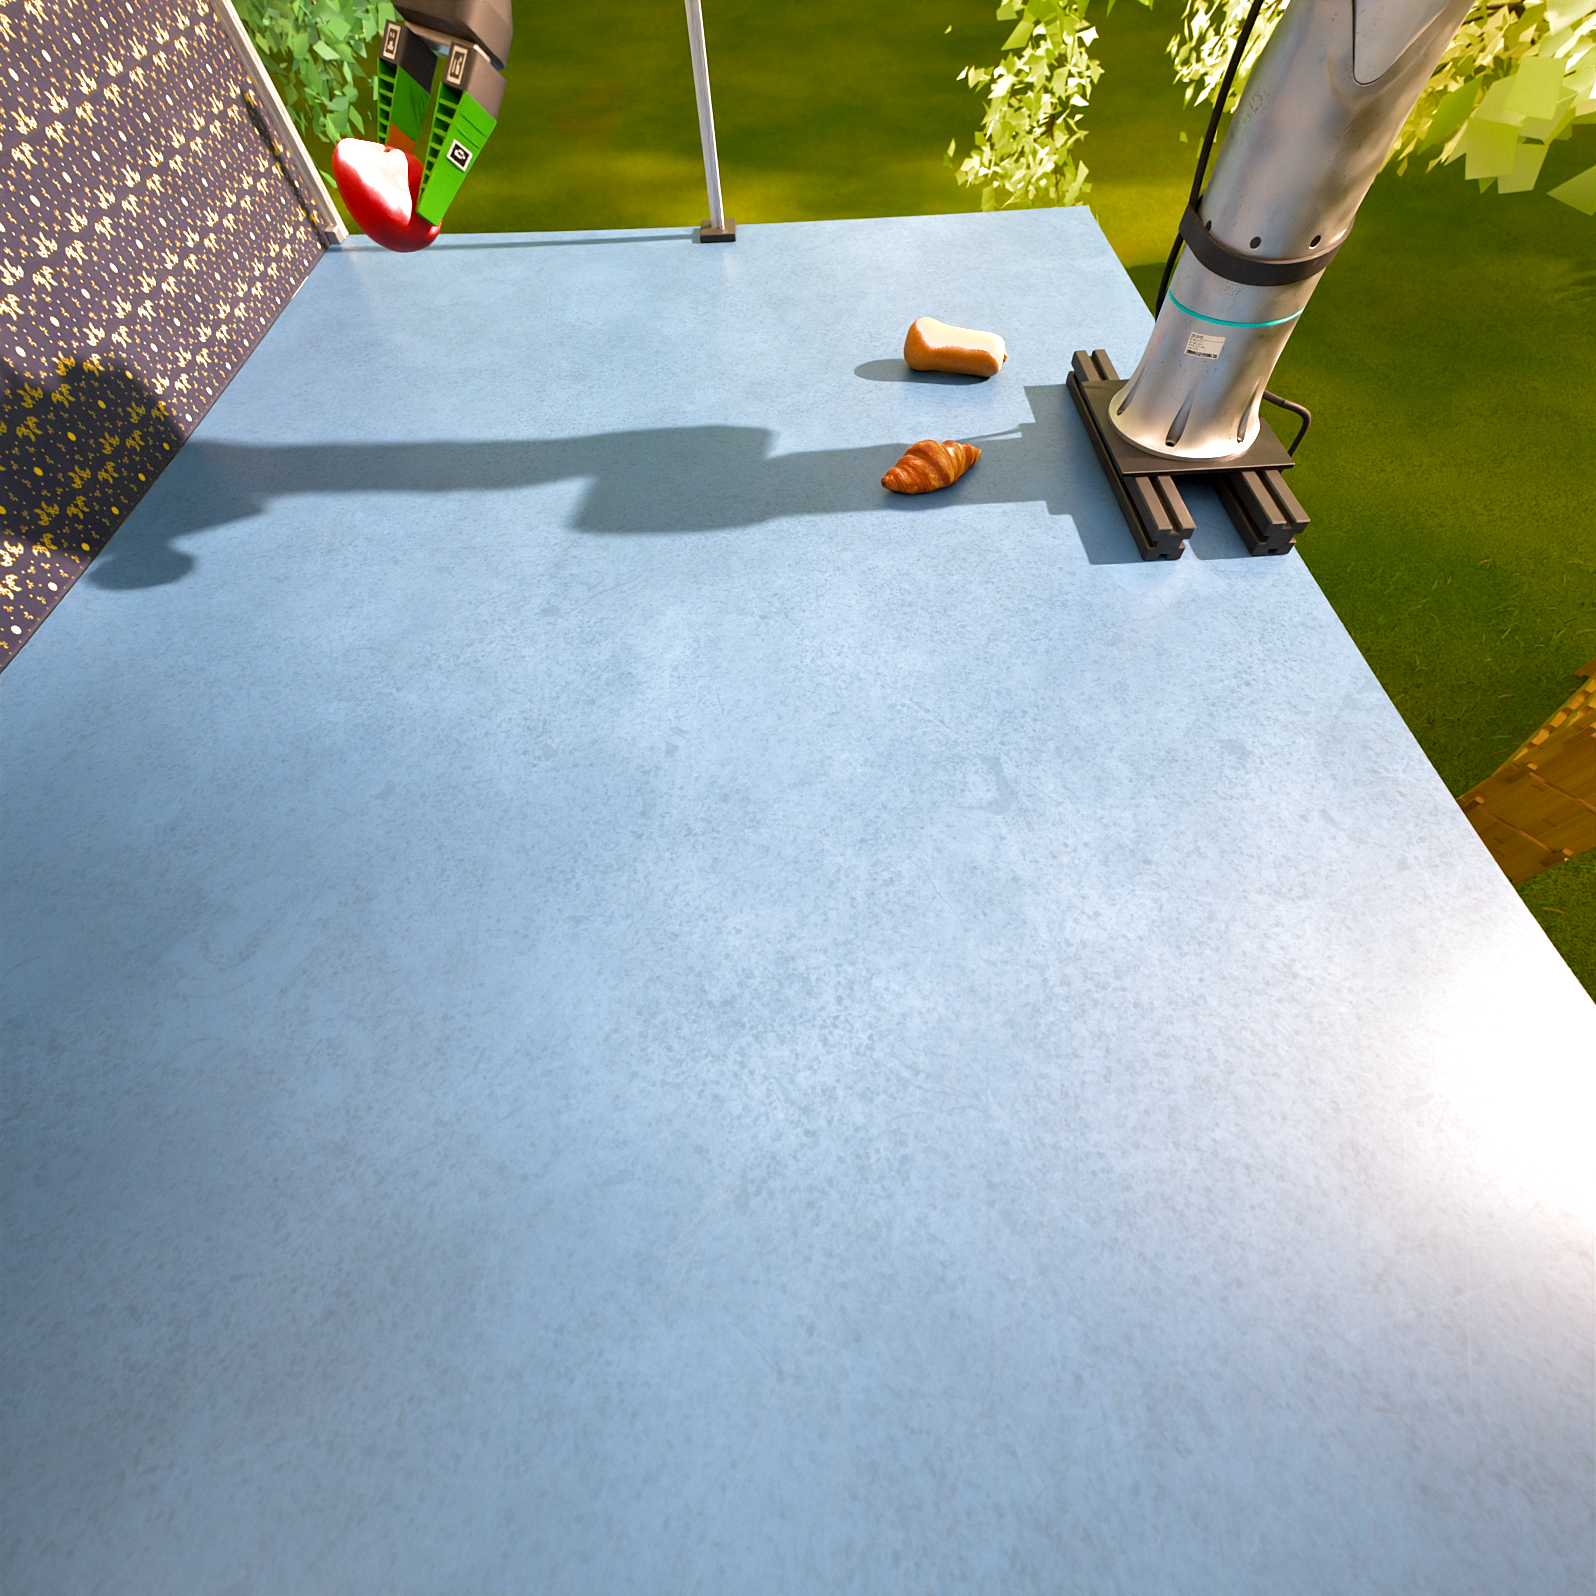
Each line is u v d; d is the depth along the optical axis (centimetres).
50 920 54.4
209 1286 41.6
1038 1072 46.7
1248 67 263.2
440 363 98.5
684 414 90.2
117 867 56.7
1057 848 55.6
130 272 84.3
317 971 51.6
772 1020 49.0
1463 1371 38.4
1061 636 67.8
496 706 64.8
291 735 63.6
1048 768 59.6
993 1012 48.9
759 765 60.5
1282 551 72.8
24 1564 36.3
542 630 69.9
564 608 71.5
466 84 46.1
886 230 118.6
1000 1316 39.8
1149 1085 46.1
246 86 104.9
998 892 53.7
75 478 76.0
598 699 64.9
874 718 62.9
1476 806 146.1
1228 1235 41.6
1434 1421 37.4
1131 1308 39.8
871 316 102.9
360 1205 43.5
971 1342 39.2
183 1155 45.4
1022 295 105.2
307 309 107.4
